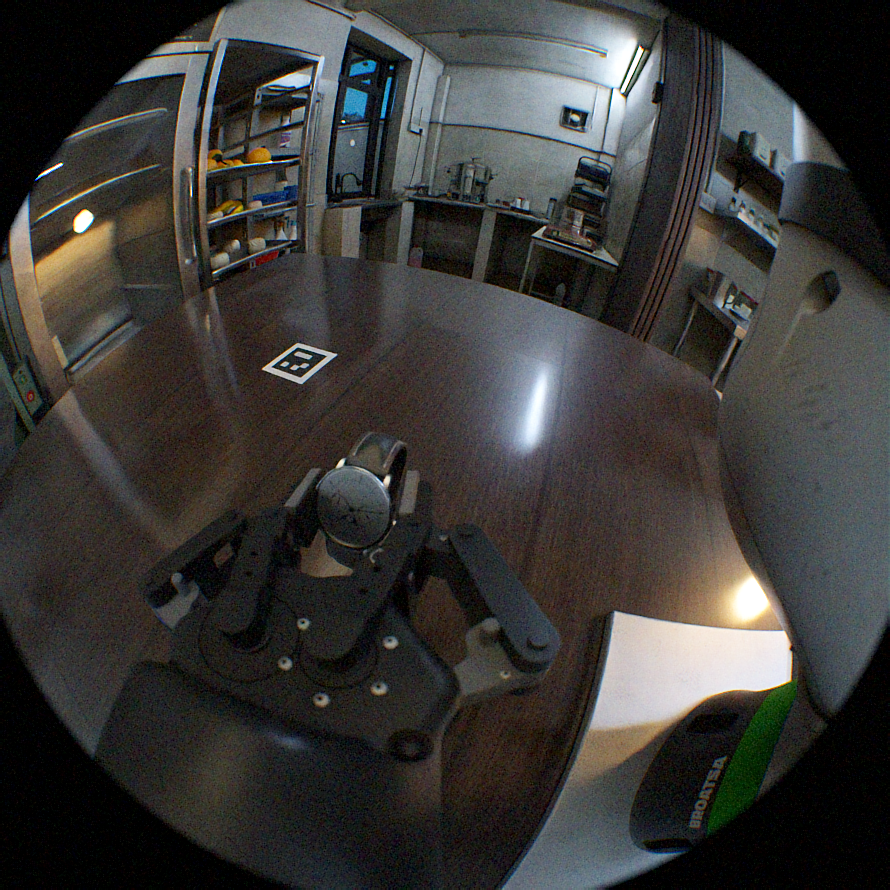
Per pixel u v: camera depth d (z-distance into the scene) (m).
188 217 0.402
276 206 0.737
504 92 1.785
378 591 0.073
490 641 0.068
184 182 0.349
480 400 0.327
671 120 0.464
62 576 0.087
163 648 0.106
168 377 0.291
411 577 0.090
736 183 0.587
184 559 0.076
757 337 0.051
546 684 0.143
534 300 0.591
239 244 0.869
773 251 0.658
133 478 0.187
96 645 0.073
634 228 1.028
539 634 0.063
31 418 0.229
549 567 0.205
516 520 0.231
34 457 0.134
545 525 0.230
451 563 0.104
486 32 0.835
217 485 0.209
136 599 0.120
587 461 0.286
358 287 0.522
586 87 1.431
